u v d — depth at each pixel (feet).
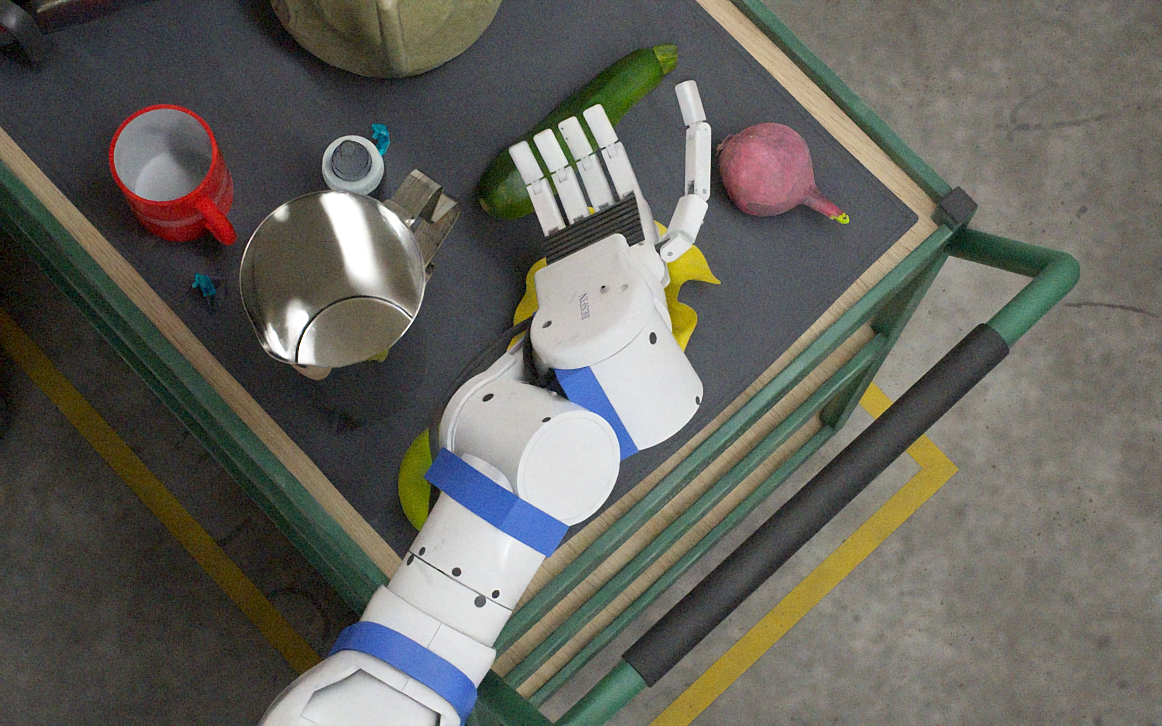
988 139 9.087
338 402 5.445
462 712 4.643
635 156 5.928
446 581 4.613
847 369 6.894
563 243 5.216
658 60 5.889
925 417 5.399
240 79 5.962
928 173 5.873
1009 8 9.223
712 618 5.278
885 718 8.528
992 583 8.658
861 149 5.948
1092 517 8.726
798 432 8.252
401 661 4.564
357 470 5.717
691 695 8.533
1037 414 8.819
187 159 5.891
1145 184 9.053
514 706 5.408
